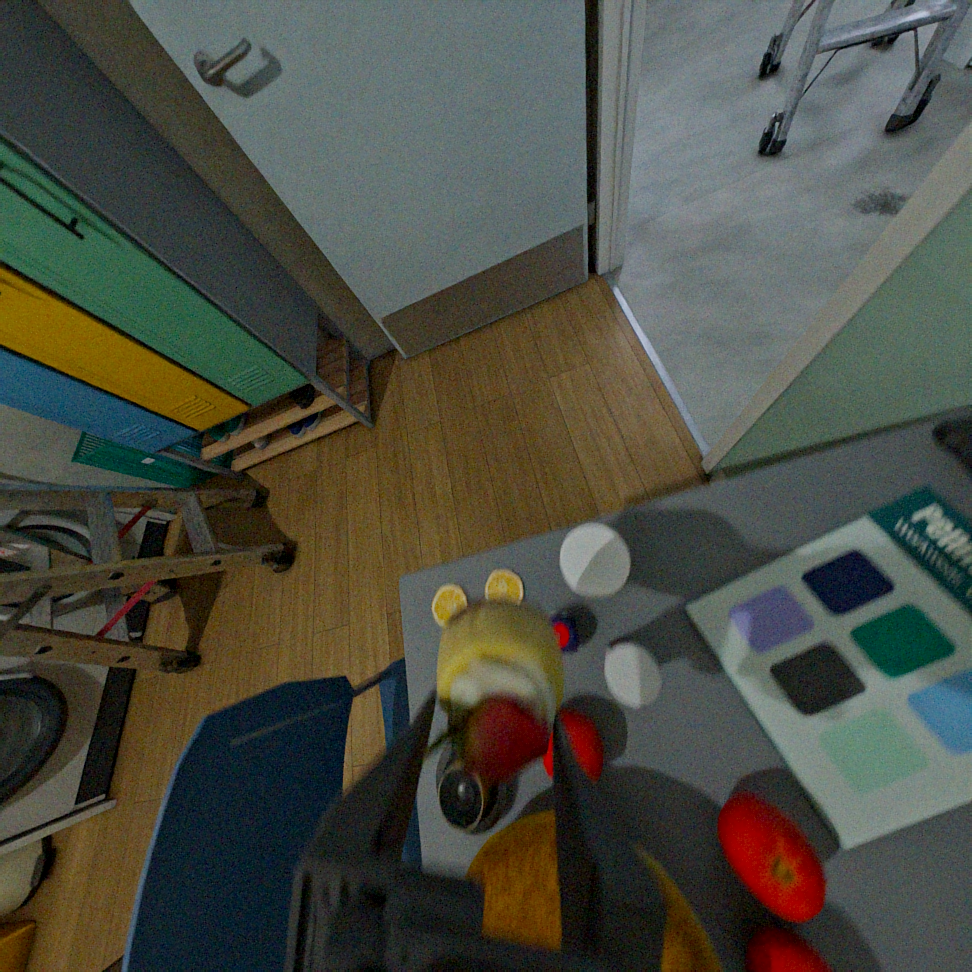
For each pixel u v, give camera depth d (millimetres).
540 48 847
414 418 1538
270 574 1480
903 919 241
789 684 299
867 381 485
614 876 103
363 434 1605
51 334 894
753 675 308
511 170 1065
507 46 833
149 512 1719
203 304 911
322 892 98
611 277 1463
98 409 1143
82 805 1267
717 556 355
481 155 1016
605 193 1196
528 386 1400
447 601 428
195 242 918
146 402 1159
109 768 1358
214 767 415
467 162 1025
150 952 334
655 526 385
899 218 383
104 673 1423
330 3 728
